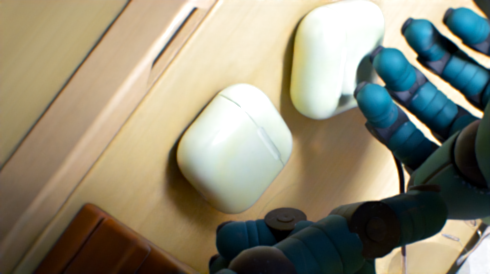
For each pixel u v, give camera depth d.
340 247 0.238
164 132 0.333
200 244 0.381
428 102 0.370
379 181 0.471
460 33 0.344
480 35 0.349
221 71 0.341
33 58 0.340
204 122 0.330
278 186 0.404
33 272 0.314
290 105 0.383
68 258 0.310
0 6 0.361
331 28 0.350
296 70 0.362
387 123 0.363
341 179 0.442
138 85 0.312
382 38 0.375
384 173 0.471
